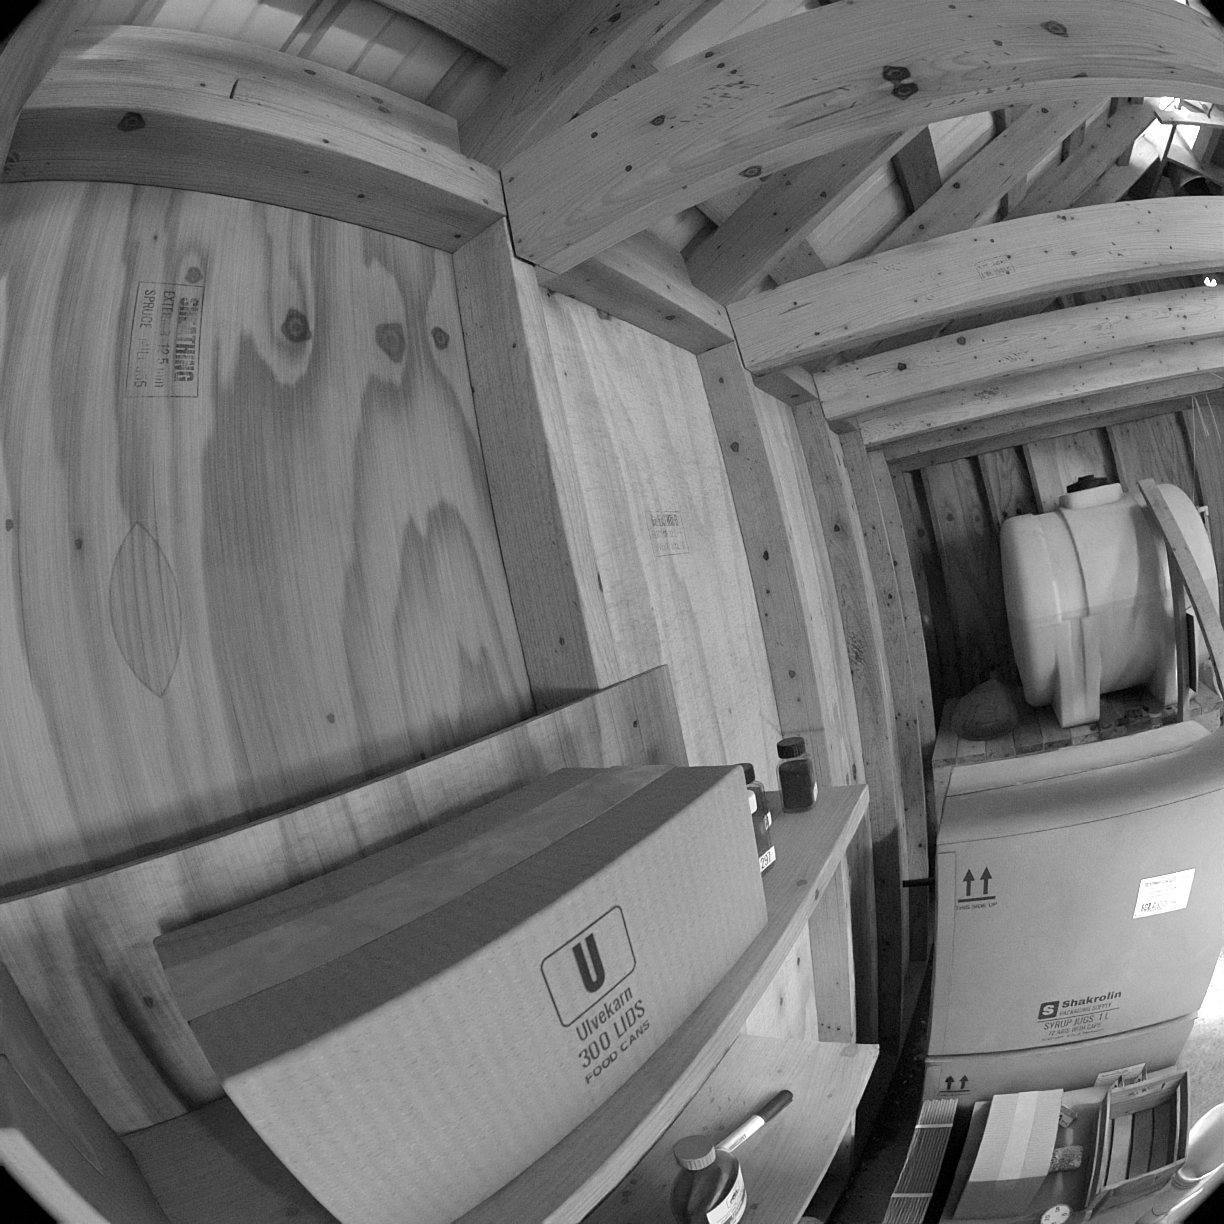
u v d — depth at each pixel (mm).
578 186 489
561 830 281
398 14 384
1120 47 155
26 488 223
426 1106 135
